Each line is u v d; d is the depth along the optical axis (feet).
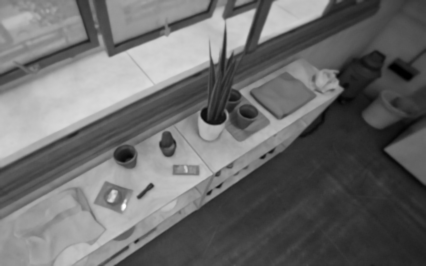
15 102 4.655
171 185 2.818
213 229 5.043
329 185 5.579
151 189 2.789
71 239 2.477
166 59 5.319
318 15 4.178
